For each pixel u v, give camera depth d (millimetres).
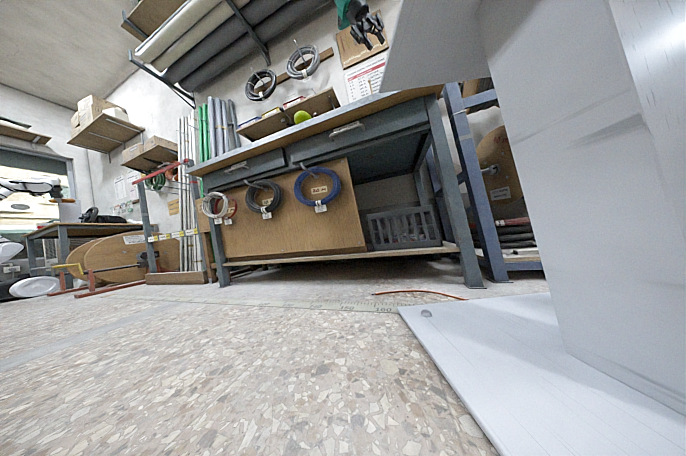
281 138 640
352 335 327
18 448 191
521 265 482
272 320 429
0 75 1999
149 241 1224
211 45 1267
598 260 174
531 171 215
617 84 142
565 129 178
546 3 172
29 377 315
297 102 1007
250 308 527
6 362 378
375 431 167
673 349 142
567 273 201
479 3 234
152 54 1278
